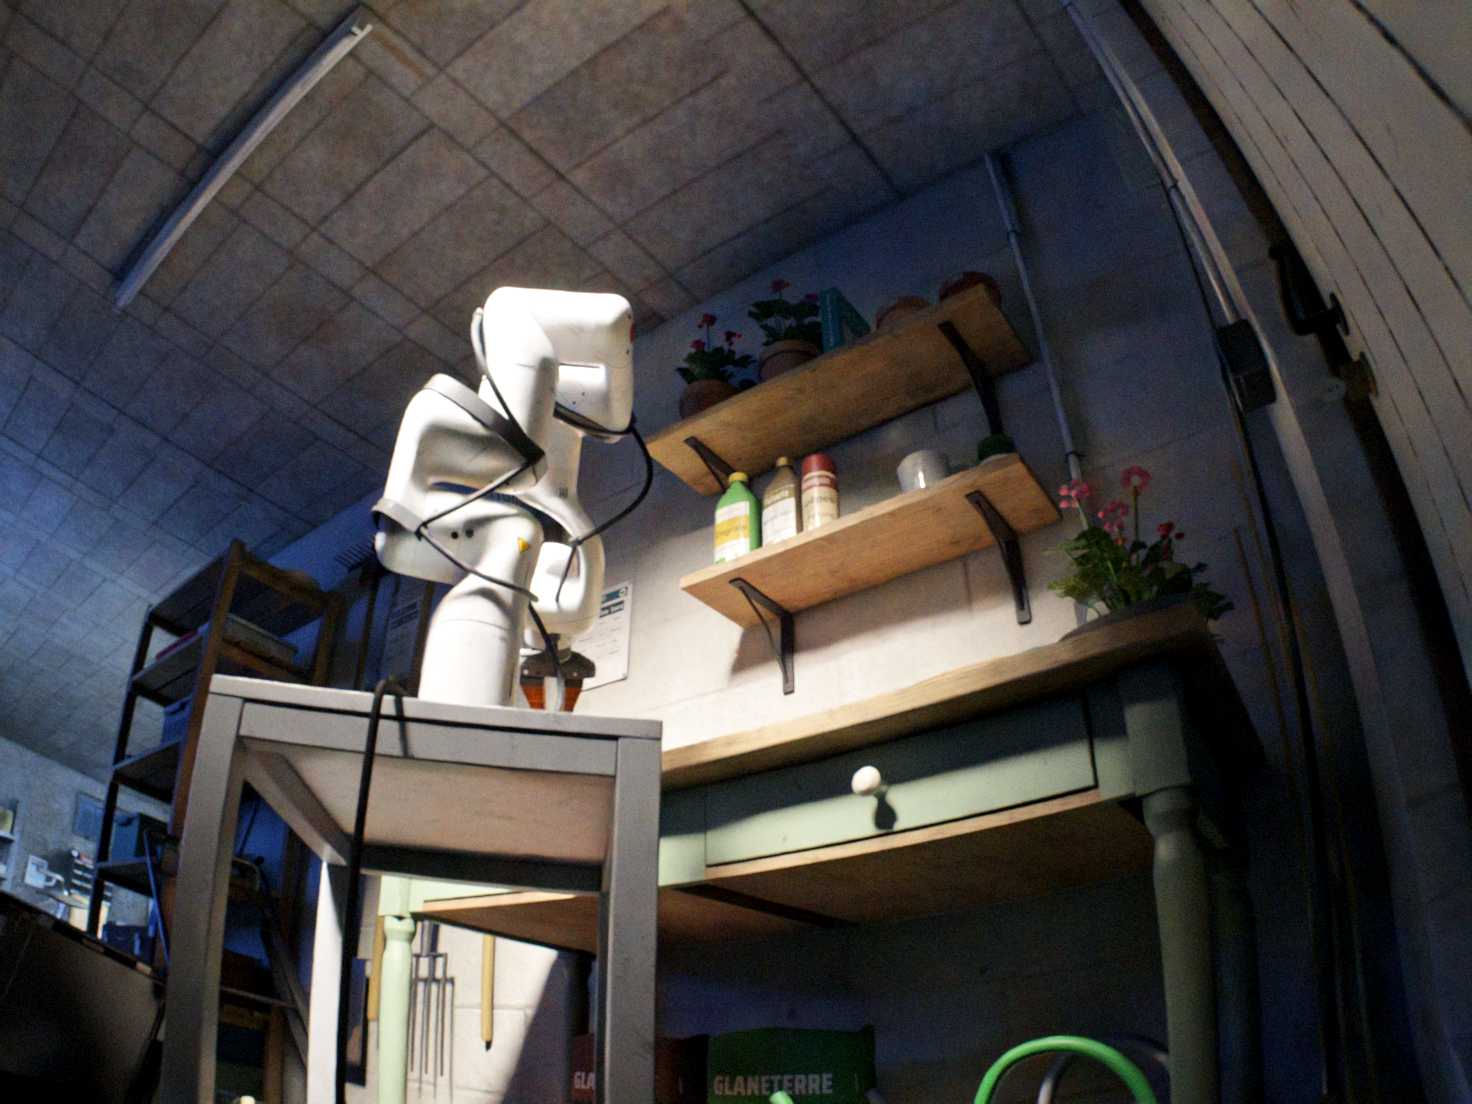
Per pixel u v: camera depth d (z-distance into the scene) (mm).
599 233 2283
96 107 1770
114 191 2004
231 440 2937
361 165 2058
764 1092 1211
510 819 881
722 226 2270
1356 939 930
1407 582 699
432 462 972
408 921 1395
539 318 1099
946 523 1587
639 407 2452
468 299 2460
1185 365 1553
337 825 942
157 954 2029
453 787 802
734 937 1478
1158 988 1154
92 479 3094
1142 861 1116
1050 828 941
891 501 1562
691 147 2068
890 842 985
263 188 2081
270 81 1814
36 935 1574
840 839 1017
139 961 1696
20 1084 1521
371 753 608
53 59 1635
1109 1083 1124
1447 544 582
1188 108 1069
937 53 1837
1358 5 319
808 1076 1189
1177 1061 691
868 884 1136
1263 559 1301
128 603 3941
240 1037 2405
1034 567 1583
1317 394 825
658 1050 1337
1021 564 1590
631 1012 585
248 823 2820
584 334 1101
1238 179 957
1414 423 583
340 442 2967
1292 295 882
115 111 1793
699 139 2049
